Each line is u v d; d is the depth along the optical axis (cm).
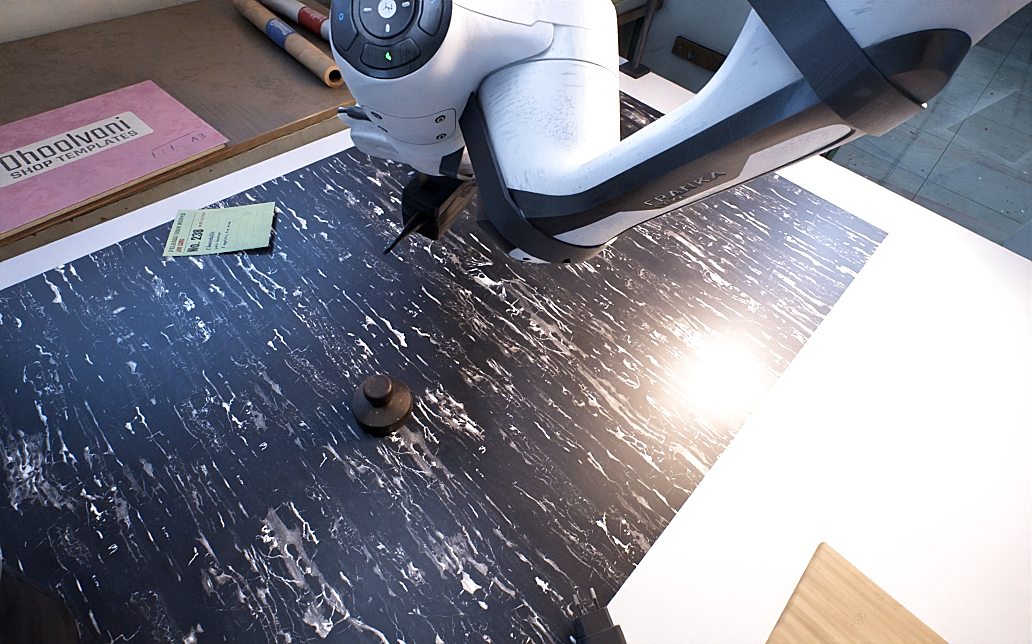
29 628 37.0
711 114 19.8
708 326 72.3
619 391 64.1
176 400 57.9
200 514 50.6
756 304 75.9
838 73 16.1
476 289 72.7
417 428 58.4
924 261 85.9
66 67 100.7
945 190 257.6
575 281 75.5
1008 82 351.2
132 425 55.6
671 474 57.7
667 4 179.6
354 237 77.1
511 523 52.7
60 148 82.3
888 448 62.5
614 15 30.2
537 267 76.6
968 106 321.5
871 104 16.6
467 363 64.6
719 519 55.1
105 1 113.9
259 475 53.5
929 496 59.0
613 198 24.6
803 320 74.7
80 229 80.2
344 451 56.0
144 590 46.1
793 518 55.9
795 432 62.7
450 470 55.7
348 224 78.7
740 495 57.0
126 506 50.4
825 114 17.4
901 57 15.5
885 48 15.4
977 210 248.8
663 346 69.2
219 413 57.4
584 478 56.5
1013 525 57.7
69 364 59.5
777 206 91.8
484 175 29.9
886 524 56.4
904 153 277.2
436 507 53.1
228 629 44.9
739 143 19.3
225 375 60.5
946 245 89.3
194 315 65.5
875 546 54.8
